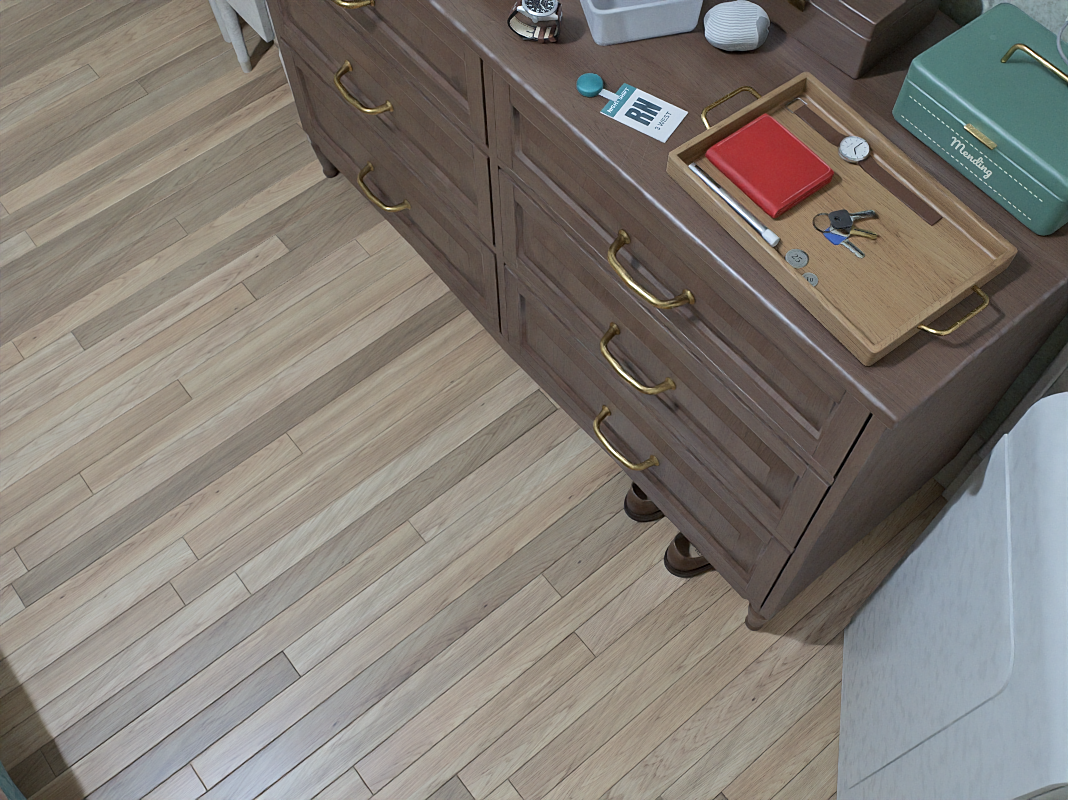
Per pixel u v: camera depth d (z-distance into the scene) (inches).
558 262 60.64
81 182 91.06
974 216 44.69
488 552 74.84
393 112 67.86
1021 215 45.57
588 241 55.79
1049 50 46.16
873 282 44.30
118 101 95.45
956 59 45.97
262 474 77.90
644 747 68.45
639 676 70.62
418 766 68.06
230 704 70.05
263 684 70.65
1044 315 51.24
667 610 72.72
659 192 46.97
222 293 85.52
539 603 73.05
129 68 97.37
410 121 66.40
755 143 47.02
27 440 79.40
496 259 68.73
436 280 85.87
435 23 55.35
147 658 71.54
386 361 82.33
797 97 49.08
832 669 70.70
